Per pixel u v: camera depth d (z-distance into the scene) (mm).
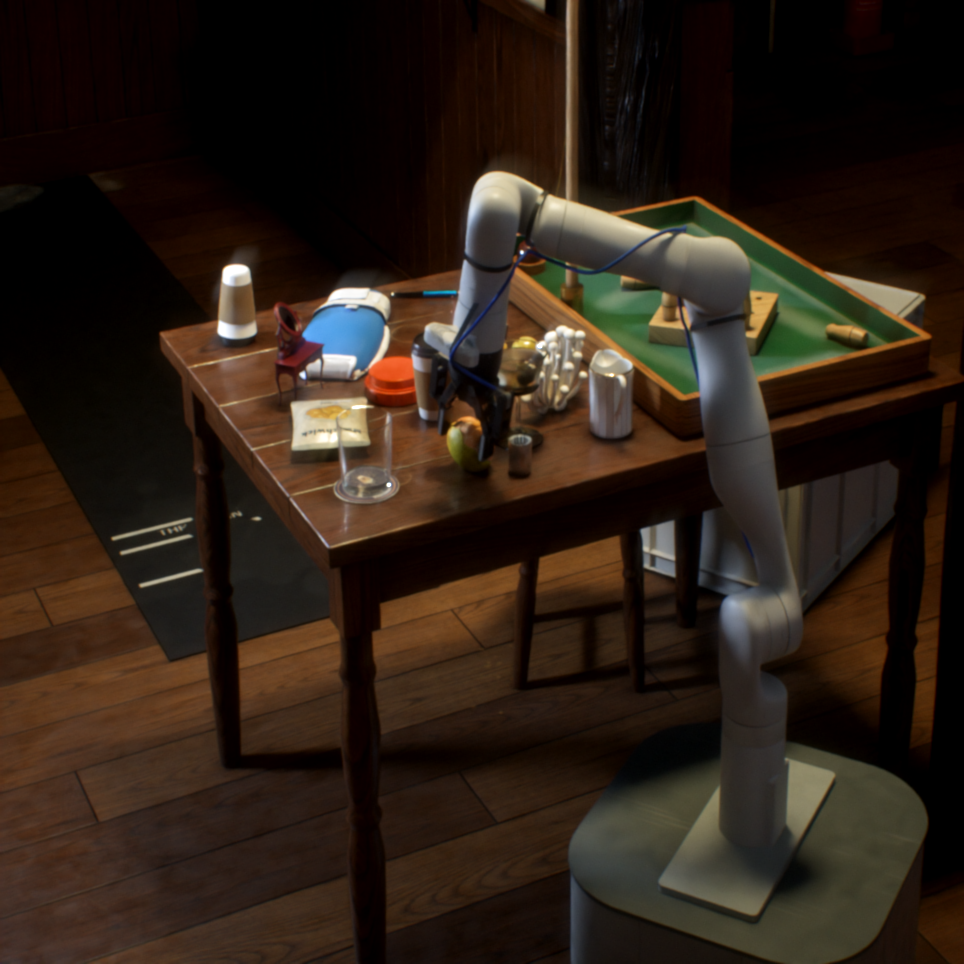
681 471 2831
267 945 3100
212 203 6191
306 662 3824
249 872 3260
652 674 3759
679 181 4686
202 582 4096
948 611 3192
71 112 6402
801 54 7549
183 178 6412
